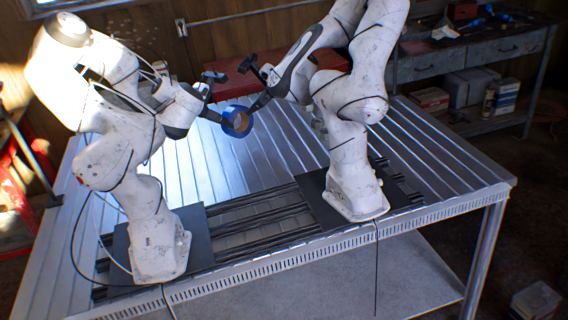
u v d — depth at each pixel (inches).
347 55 112.60
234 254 43.35
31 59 35.81
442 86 121.23
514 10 106.69
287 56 47.87
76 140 73.12
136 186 38.14
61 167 65.64
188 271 41.75
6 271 97.16
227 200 51.21
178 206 53.31
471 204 48.01
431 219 47.38
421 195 47.49
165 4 92.72
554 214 90.91
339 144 43.84
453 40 93.29
